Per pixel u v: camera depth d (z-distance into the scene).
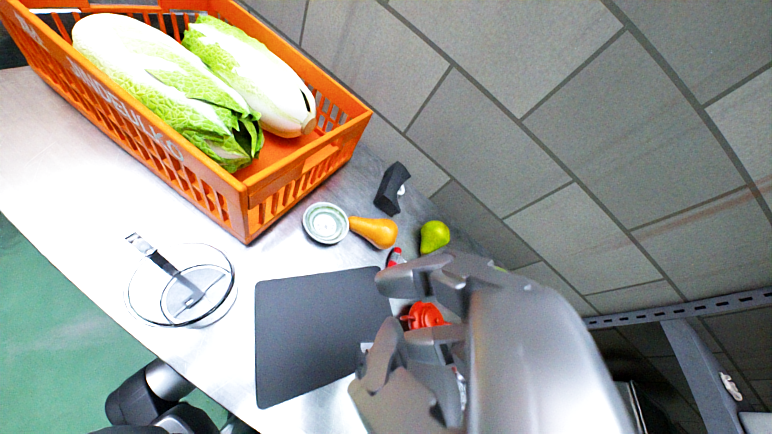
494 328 0.061
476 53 0.389
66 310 0.691
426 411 0.069
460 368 0.121
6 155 0.227
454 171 0.561
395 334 0.115
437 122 0.504
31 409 0.538
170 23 0.521
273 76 0.347
